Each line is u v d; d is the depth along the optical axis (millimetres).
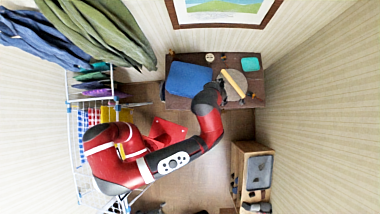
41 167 636
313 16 420
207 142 486
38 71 644
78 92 1084
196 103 469
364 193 240
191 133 1732
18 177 434
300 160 744
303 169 700
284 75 943
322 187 502
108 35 392
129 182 372
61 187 778
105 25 338
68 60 528
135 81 1716
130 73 1367
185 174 1725
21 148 500
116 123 534
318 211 478
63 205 742
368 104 279
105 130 406
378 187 187
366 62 266
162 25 616
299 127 782
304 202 620
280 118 1038
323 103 559
